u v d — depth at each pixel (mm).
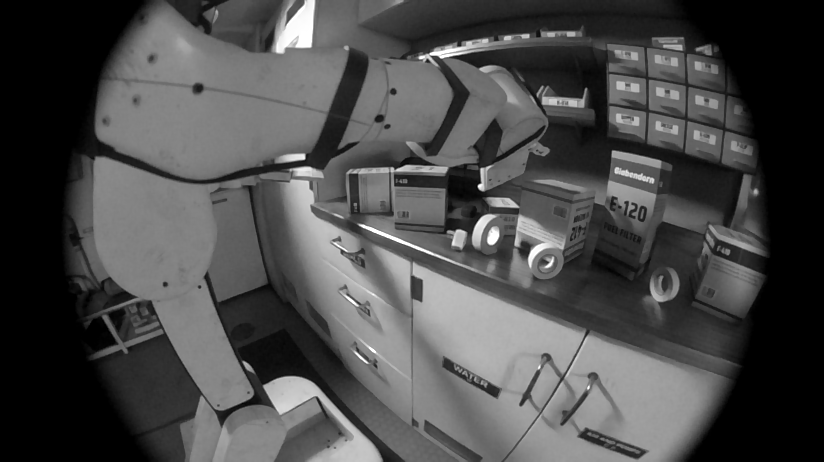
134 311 1056
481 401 494
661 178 279
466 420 554
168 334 217
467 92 186
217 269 1450
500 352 425
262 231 1552
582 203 387
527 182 440
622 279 352
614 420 269
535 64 578
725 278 189
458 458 651
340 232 721
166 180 168
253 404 335
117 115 61
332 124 155
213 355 276
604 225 394
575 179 656
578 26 480
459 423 580
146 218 157
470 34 729
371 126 181
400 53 896
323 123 153
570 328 319
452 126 217
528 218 452
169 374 836
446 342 524
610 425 274
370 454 483
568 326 321
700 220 393
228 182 513
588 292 329
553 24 529
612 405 273
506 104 243
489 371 456
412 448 776
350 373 1156
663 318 238
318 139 159
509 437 458
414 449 771
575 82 562
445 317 505
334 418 624
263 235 1556
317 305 1111
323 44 662
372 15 653
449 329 506
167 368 867
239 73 100
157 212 166
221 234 1435
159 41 59
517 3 504
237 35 1062
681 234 444
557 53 457
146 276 163
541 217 425
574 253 429
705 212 377
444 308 500
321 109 147
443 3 565
